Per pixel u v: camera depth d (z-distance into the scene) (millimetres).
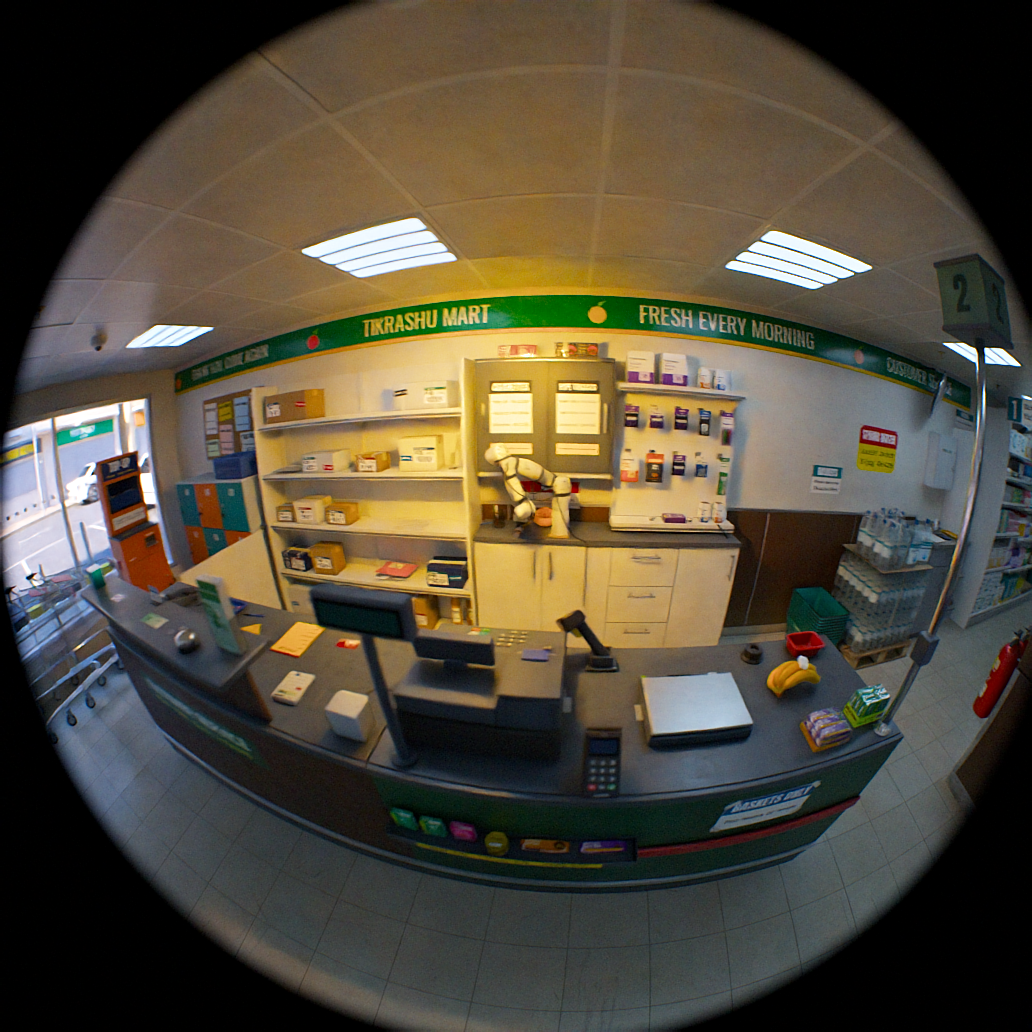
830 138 334
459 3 166
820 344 1910
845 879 597
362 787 777
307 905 687
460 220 1107
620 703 992
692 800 658
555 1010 401
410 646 1252
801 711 828
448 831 774
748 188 697
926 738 1068
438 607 2678
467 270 1702
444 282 1878
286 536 2596
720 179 694
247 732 806
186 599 1284
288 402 2131
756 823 700
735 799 659
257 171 500
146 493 5399
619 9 176
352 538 2631
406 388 2038
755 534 2346
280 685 940
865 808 899
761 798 655
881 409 1950
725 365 2071
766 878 797
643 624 2268
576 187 879
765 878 799
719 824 697
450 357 2245
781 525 2305
